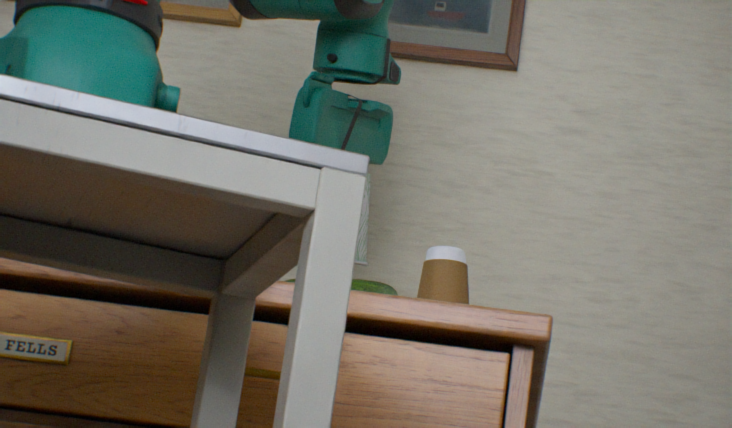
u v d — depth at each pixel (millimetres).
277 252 1521
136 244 1693
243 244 1653
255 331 1909
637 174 2666
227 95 2734
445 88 2718
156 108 1361
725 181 2656
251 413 1886
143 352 1909
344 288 1369
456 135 2698
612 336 2604
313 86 2200
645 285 2622
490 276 2637
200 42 2759
